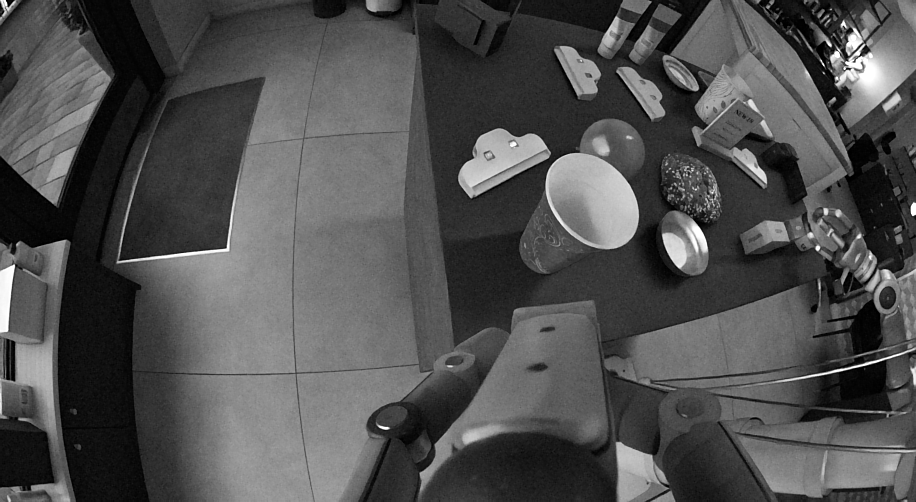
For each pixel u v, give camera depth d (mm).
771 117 760
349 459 899
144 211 979
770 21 1252
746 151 483
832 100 1946
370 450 68
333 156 1224
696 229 368
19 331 274
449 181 344
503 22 372
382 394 989
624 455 656
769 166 530
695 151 462
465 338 295
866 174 2486
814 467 224
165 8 886
